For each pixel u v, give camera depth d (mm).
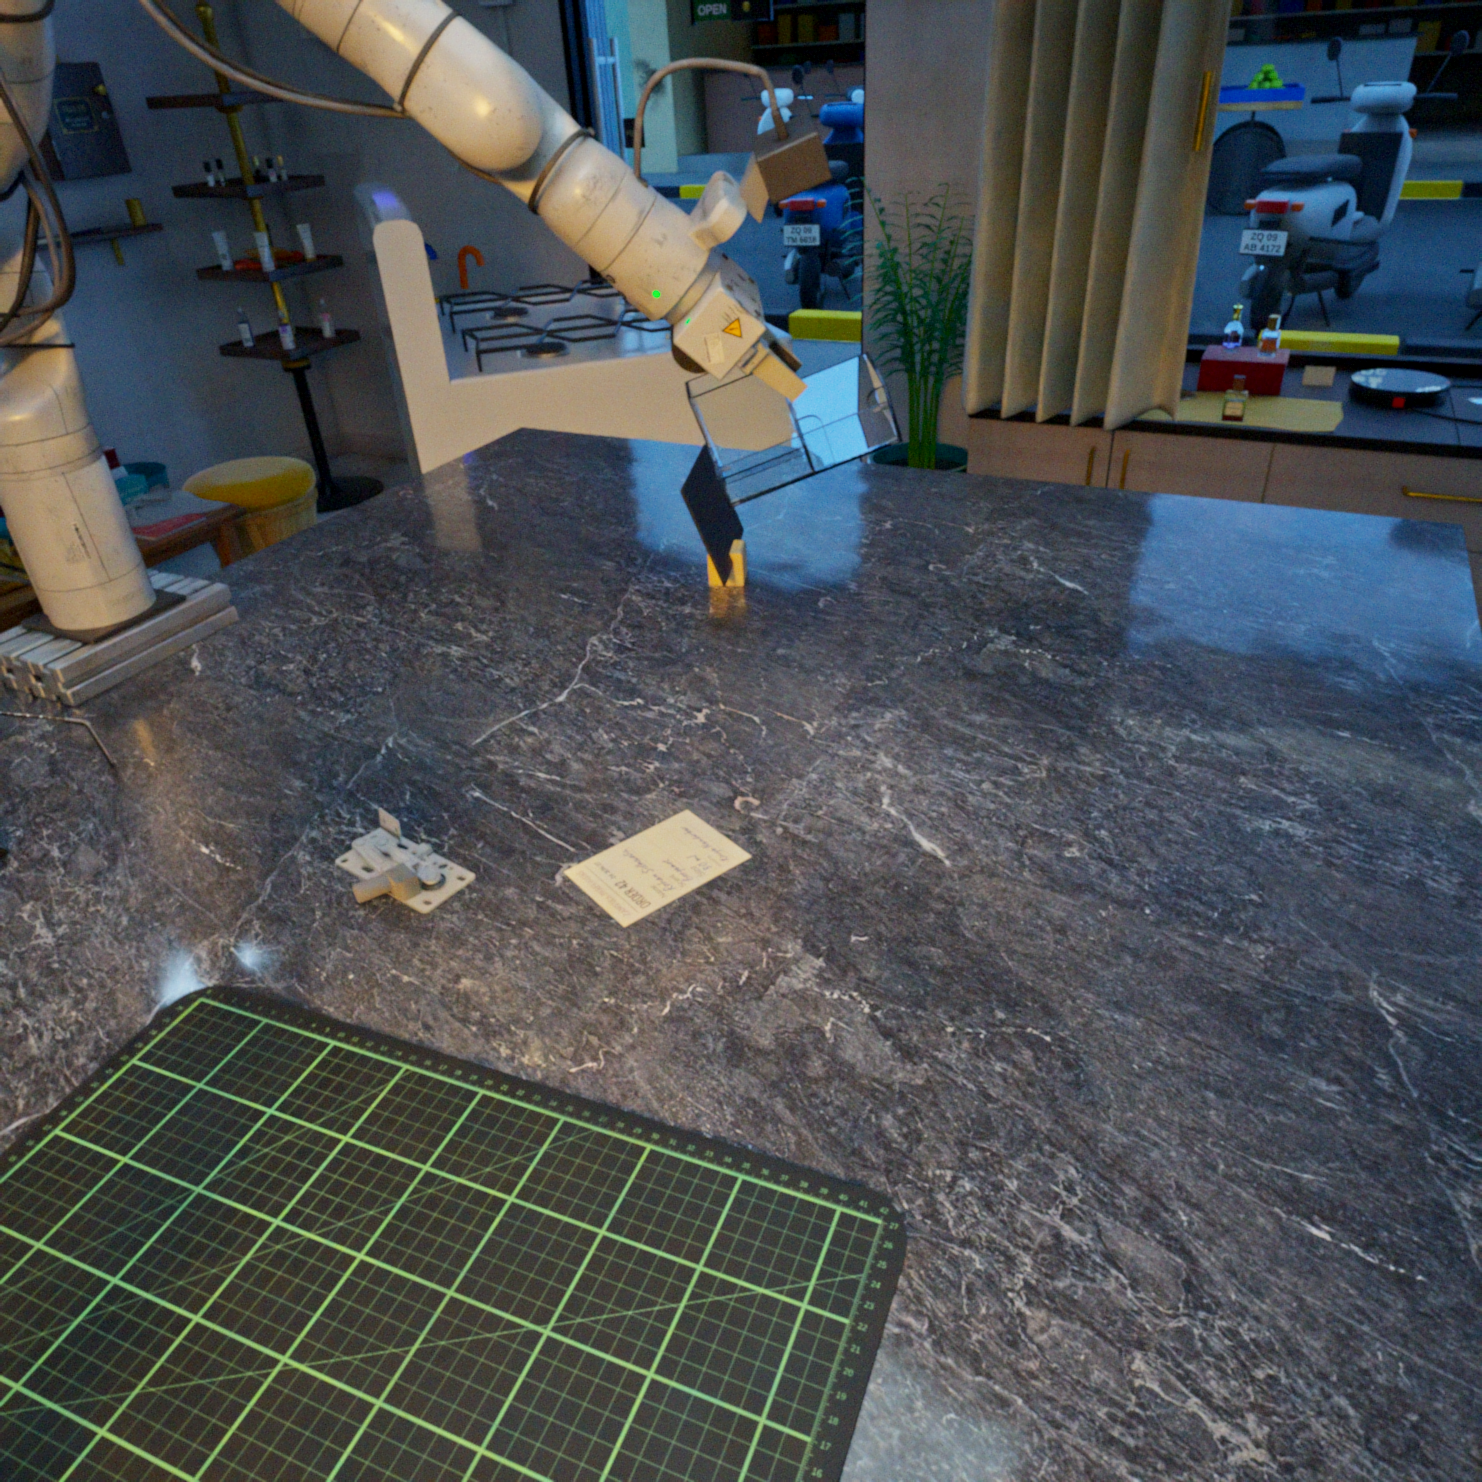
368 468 4411
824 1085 574
